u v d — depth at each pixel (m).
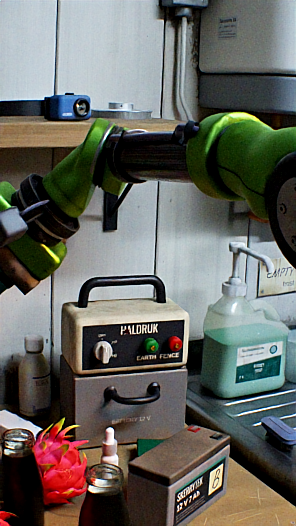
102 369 1.124
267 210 0.440
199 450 0.960
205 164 0.496
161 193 1.364
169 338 1.137
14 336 1.288
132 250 1.361
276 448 1.143
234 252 1.302
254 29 1.179
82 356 1.107
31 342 1.227
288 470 1.057
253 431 1.203
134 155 0.602
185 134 0.510
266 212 0.446
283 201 0.422
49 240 0.694
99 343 1.104
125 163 0.618
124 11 1.252
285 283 1.536
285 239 0.429
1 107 1.080
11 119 1.054
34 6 1.177
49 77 1.217
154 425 1.174
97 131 0.663
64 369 1.174
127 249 1.356
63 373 1.183
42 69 1.208
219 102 1.293
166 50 1.307
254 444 1.141
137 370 1.245
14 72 1.187
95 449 1.149
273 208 0.433
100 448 1.153
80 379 1.116
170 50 1.310
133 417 1.159
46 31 1.196
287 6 1.118
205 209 1.416
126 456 1.131
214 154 0.496
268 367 1.346
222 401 1.321
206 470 0.962
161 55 1.304
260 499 1.015
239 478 1.074
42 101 1.045
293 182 0.410
